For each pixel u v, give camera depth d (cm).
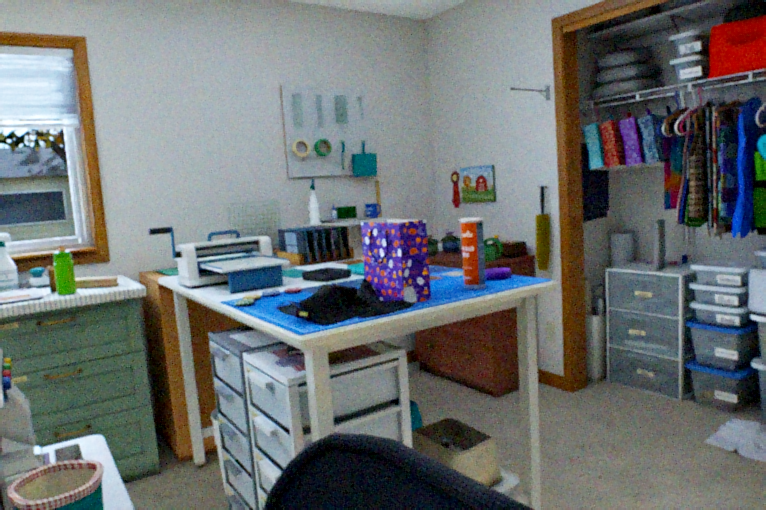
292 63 340.2
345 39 359.7
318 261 268.4
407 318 146.2
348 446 59.1
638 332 315.7
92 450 116.0
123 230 292.3
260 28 327.6
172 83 301.7
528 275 334.3
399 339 397.5
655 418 280.9
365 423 159.7
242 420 180.8
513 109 337.3
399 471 53.9
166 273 275.4
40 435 227.4
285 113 337.4
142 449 251.7
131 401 247.3
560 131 309.4
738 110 269.7
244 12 321.6
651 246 350.8
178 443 266.9
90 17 277.0
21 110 263.5
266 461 163.6
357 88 364.4
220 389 188.7
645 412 289.1
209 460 269.2
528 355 182.3
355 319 143.7
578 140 313.7
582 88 337.6
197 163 311.9
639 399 306.7
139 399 249.2
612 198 360.5
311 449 61.5
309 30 345.2
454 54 373.9
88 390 237.8
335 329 135.7
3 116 260.3
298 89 341.2
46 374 227.5
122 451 246.8
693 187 262.7
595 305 349.2
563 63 303.4
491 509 44.3
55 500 76.1
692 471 227.4
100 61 281.1
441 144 396.2
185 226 310.3
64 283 229.5
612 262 353.5
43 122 269.8
